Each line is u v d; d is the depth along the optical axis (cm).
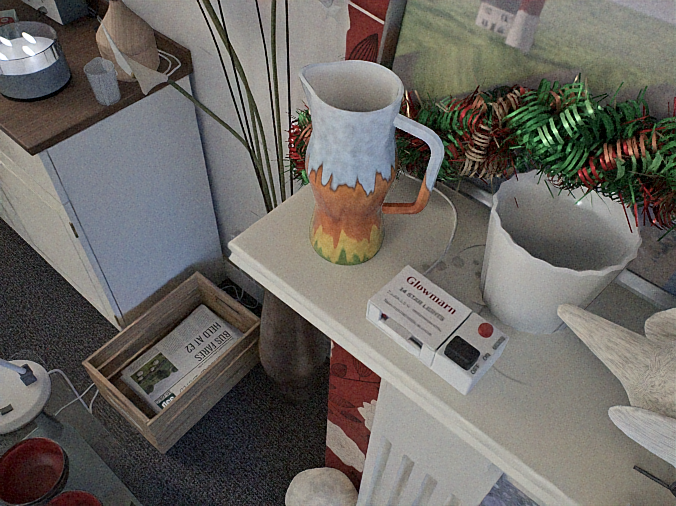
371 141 32.8
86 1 147.4
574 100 34.0
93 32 139.6
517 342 37.5
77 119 118.4
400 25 42.7
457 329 35.5
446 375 35.0
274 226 43.2
